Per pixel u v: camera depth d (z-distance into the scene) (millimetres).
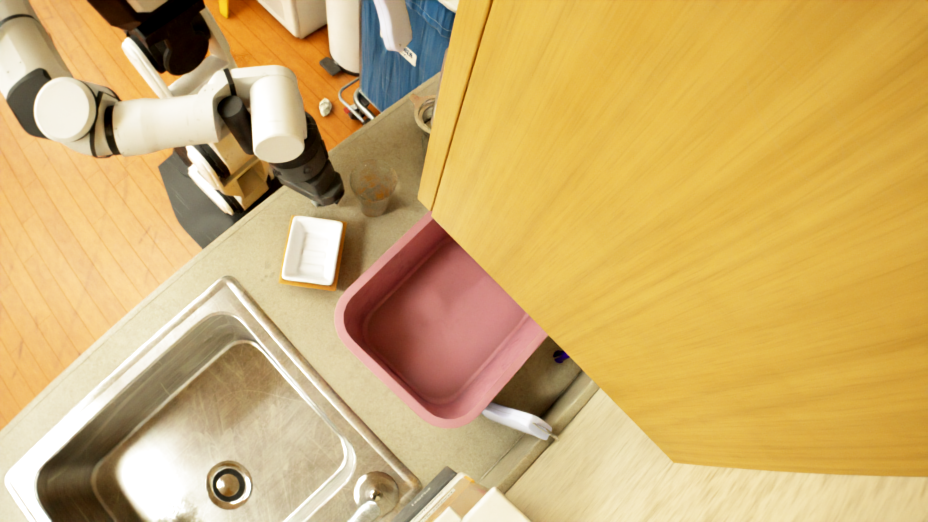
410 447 830
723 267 225
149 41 795
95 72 1883
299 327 859
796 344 218
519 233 357
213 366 972
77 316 1606
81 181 1745
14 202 1673
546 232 328
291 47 2055
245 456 933
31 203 1685
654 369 342
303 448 956
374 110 2023
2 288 1577
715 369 285
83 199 1727
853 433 222
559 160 266
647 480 443
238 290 855
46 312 1587
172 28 818
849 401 211
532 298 417
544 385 896
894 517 195
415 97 961
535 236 343
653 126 202
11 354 1520
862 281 168
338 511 779
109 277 1666
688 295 259
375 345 868
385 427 833
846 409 216
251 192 1474
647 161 218
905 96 117
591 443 638
